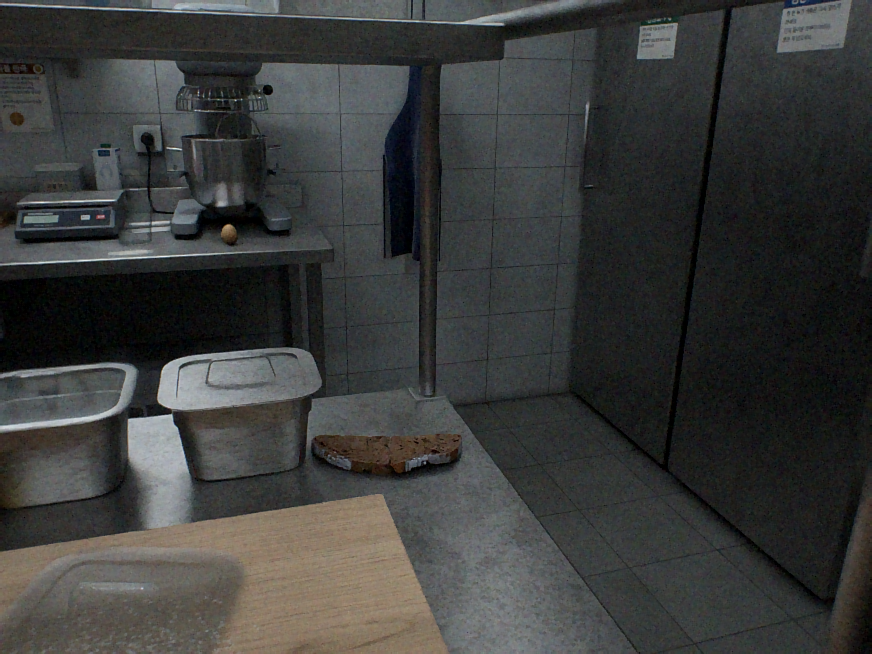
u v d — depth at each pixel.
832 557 1.780
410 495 0.753
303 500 0.741
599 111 2.665
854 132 1.613
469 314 2.882
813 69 1.708
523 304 2.942
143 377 2.573
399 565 0.615
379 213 2.636
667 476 2.478
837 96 1.649
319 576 0.600
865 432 1.663
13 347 2.409
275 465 0.785
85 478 0.725
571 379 3.135
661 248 2.360
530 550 0.667
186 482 0.772
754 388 1.993
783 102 1.806
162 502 0.734
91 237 1.973
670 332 2.351
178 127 2.342
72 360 2.480
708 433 2.205
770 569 2.004
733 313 2.050
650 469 2.522
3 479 0.700
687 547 2.095
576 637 0.562
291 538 0.650
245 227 2.141
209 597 0.574
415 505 0.735
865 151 1.590
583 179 2.728
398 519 0.711
